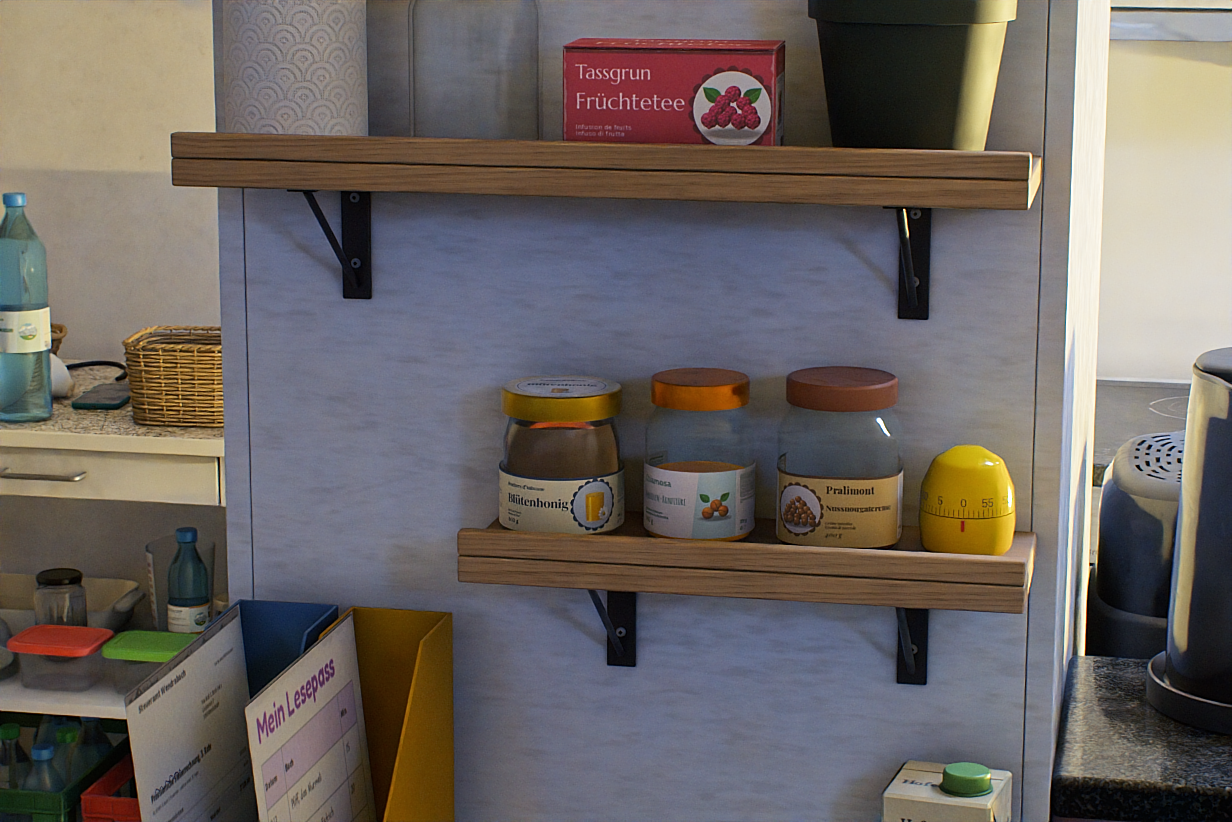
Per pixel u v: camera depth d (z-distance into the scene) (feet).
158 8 14.526
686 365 6.051
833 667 6.123
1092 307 7.816
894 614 6.070
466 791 6.360
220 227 6.203
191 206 14.712
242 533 6.342
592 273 6.052
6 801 13.791
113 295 14.903
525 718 6.294
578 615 6.218
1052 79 5.769
